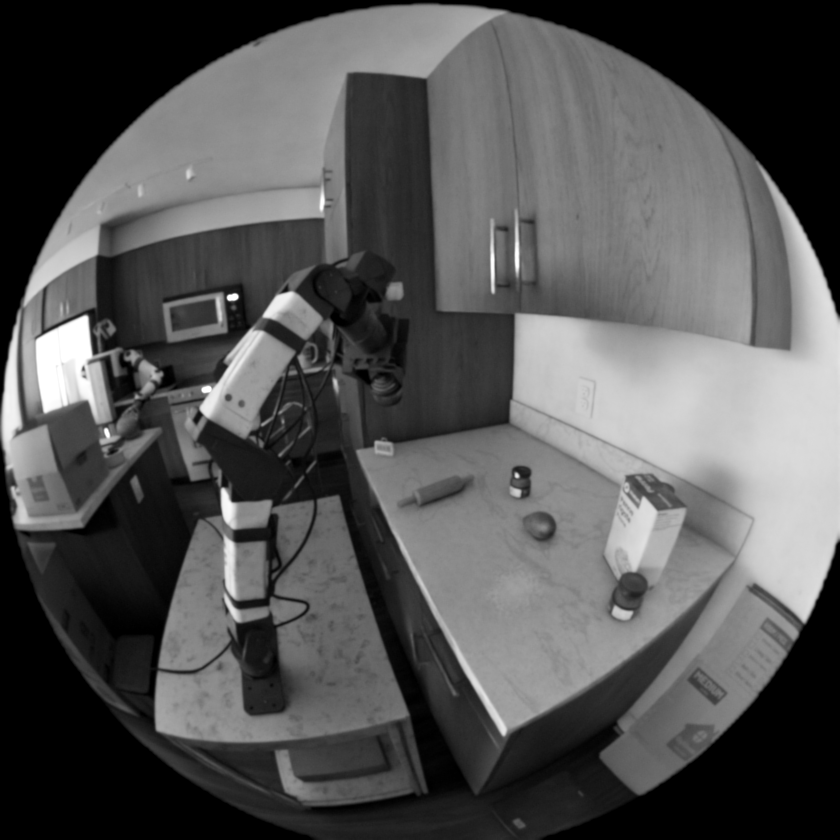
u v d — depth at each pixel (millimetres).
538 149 509
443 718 792
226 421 347
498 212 685
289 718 381
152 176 1366
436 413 1255
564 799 575
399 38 715
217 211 2312
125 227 1961
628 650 407
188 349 2894
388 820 573
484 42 474
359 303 446
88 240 1624
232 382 351
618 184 385
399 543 729
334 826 501
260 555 419
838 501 251
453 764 821
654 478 533
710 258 295
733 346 516
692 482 662
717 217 261
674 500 462
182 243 2300
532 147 521
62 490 679
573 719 484
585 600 521
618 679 478
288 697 419
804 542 353
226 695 397
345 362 579
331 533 848
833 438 287
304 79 952
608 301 475
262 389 380
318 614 597
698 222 291
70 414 757
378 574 1504
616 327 818
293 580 683
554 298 590
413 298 1087
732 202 229
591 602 515
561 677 389
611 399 883
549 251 571
